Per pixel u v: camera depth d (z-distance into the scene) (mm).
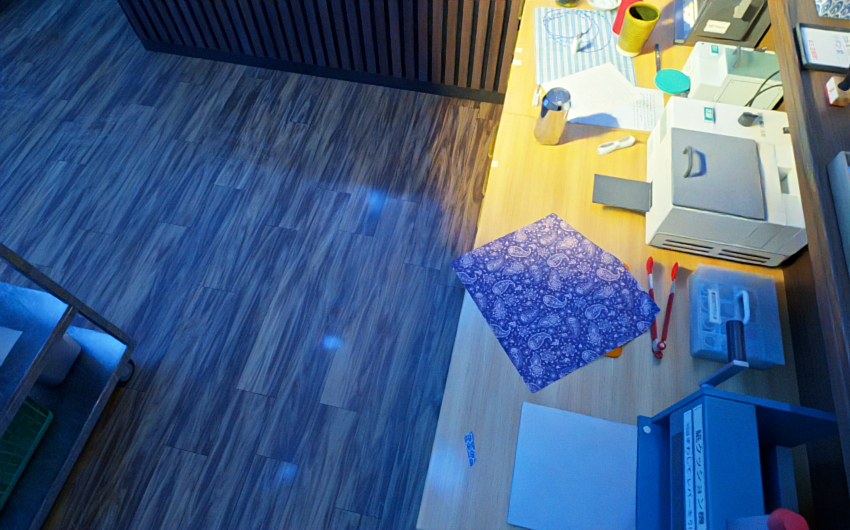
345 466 1655
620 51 1335
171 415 1738
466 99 2469
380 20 2177
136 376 1805
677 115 1039
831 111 759
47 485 1478
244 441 1695
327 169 2261
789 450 816
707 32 1302
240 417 1734
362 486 1626
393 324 1897
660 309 941
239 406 1752
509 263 1037
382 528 1567
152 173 2255
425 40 2213
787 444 809
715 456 665
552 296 996
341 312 1922
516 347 950
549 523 802
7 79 2554
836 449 793
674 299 998
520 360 938
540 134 1168
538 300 992
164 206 2167
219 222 2125
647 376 923
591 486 828
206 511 1593
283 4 2215
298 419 1729
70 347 1624
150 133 2371
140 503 1605
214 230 2106
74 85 2531
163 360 1834
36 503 1455
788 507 776
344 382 1791
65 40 2698
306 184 2220
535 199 1118
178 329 1892
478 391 912
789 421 723
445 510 818
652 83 1294
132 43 2684
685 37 1356
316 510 1593
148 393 1775
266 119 2411
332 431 1709
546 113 1112
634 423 883
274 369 1815
